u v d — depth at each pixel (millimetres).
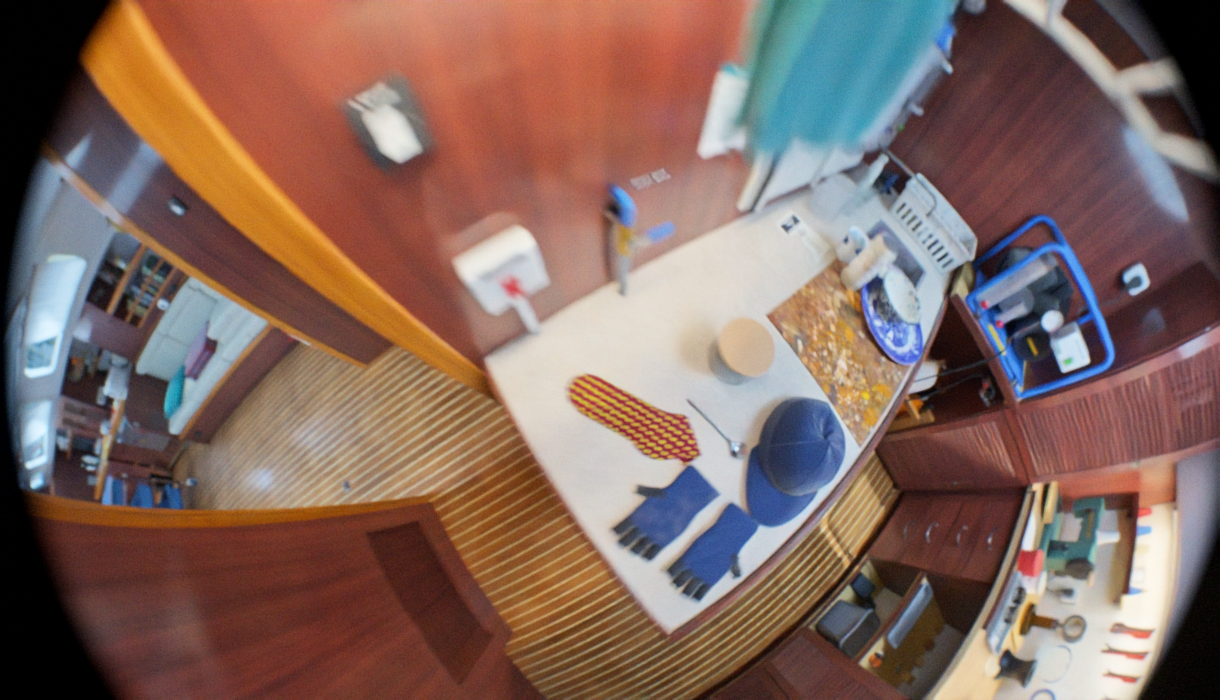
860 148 512
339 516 585
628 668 909
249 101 51
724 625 1003
